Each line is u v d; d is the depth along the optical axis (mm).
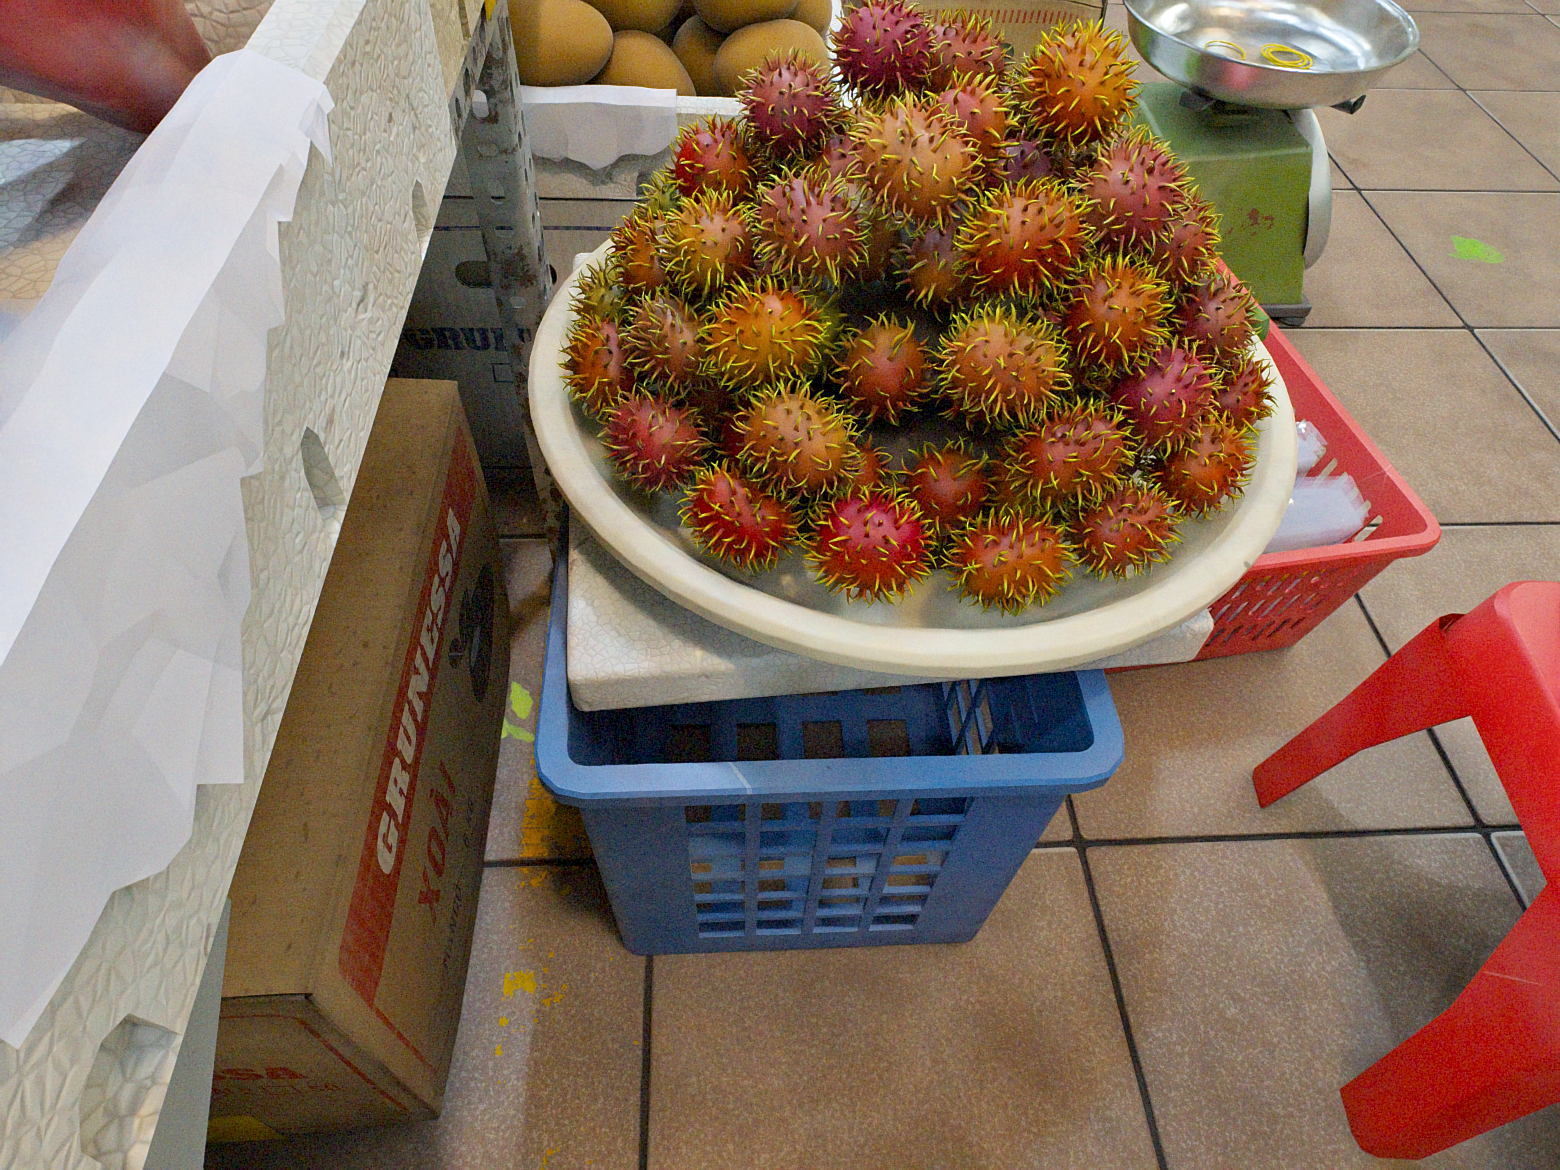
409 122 265
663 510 484
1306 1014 628
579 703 441
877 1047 605
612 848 497
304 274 194
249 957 393
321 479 212
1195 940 656
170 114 183
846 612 449
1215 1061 608
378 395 240
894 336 411
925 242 408
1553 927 465
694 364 422
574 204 691
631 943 614
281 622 184
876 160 369
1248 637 778
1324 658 809
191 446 143
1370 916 671
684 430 423
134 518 129
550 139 647
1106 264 386
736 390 462
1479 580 870
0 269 241
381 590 509
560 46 625
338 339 213
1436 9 1714
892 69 429
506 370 805
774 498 401
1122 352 384
